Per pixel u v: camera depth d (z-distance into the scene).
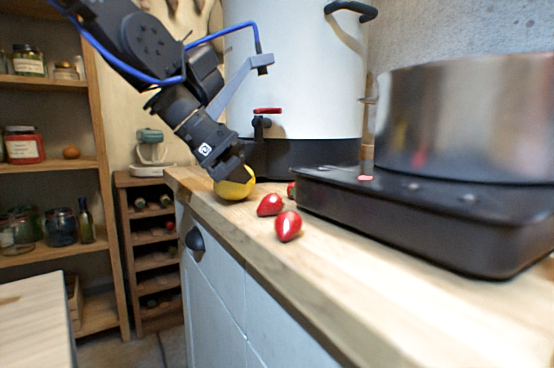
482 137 0.304
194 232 0.627
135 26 0.324
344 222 0.337
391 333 0.175
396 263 0.265
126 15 0.329
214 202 0.465
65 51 1.266
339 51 0.565
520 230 0.211
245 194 0.459
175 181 0.674
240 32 0.579
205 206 0.479
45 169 1.073
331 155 0.609
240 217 0.392
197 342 0.830
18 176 1.265
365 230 0.312
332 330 0.219
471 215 0.214
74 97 1.313
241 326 0.465
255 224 0.365
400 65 0.812
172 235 1.353
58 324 0.317
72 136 1.337
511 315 0.193
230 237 0.391
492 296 0.214
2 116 1.202
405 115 0.356
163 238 1.333
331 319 0.218
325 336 0.269
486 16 0.624
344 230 0.347
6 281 1.314
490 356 0.158
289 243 0.308
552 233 0.254
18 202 1.282
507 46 0.598
